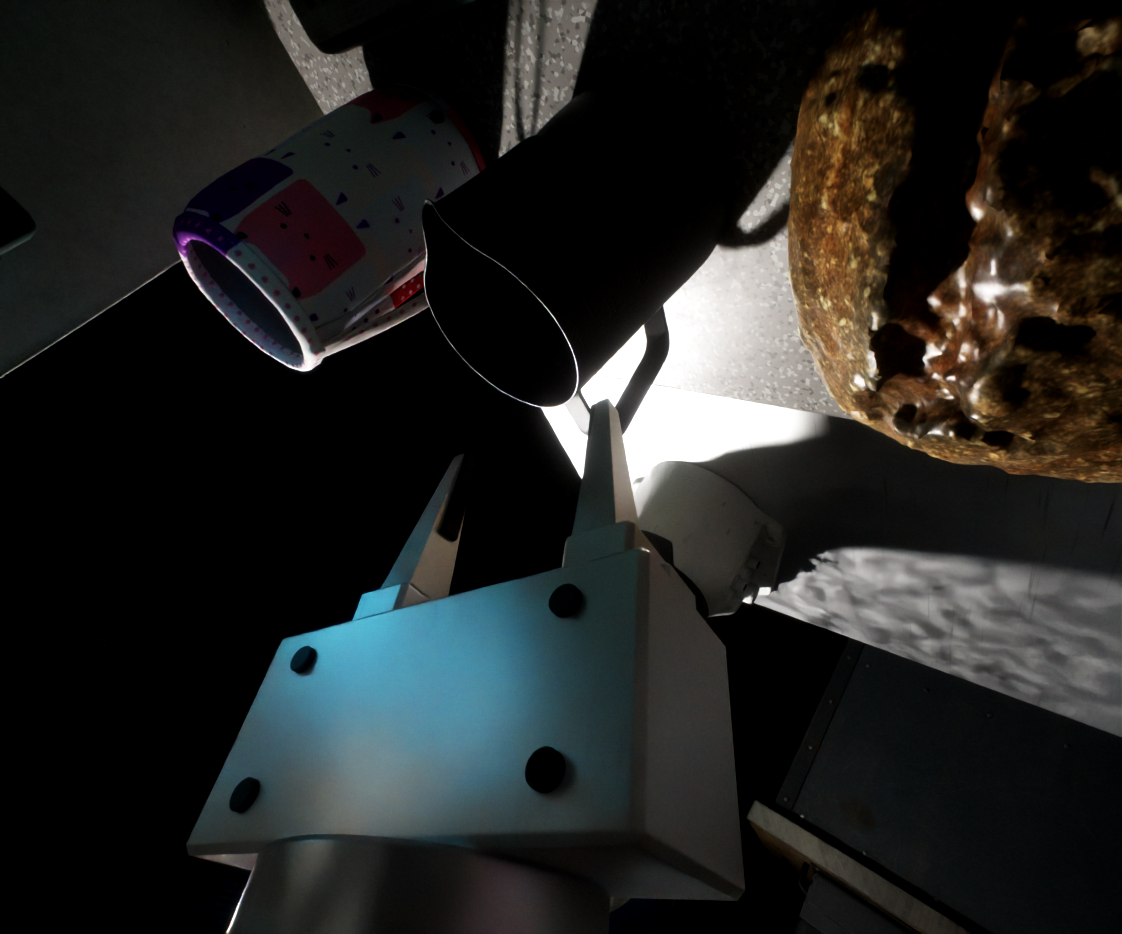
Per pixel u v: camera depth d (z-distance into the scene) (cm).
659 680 9.2
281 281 26.2
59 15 30.9
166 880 969.6
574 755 8.5
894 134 14.6
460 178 31.7
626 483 15.0
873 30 14.9
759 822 123.0
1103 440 16.5
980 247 14.5
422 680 11.1
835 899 114.5
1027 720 121.0
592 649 9.5
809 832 119.0
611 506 13.5
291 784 11.1
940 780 119.2
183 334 528.1
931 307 16.6
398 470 450.3
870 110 15.0
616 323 22.9
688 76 23.4
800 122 17.6
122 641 687.0
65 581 822.9
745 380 34.3
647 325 30.7
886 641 65.1
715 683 11.4
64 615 1878.0
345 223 27.7
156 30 33.7
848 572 59.4
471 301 27.1
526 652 10.2
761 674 329.2
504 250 20.4
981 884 107.4
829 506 53.4
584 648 9.6
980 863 109.3
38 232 32.1
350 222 27.8
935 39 13.9
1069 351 14.6
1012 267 14.1
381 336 285.1
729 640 303.2
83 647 1722.2
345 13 25.8
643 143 22.5
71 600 1956.1
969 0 13.4
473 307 27.2
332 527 580.2
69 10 31.1
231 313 32.2
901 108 14.3
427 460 389.7
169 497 778.1
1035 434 16.9
